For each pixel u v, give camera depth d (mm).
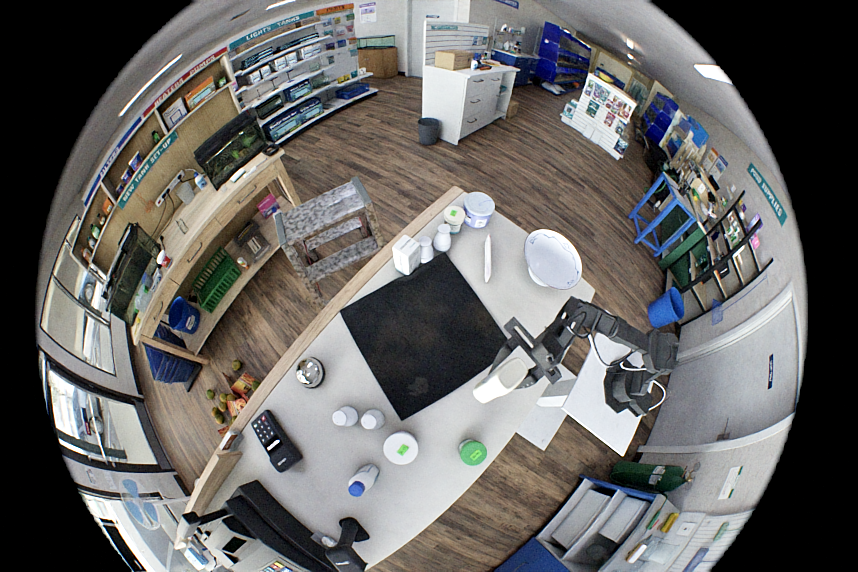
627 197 2182
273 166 1098
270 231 1635
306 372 600
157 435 1176
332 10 902
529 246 707
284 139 2219
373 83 2965
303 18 810
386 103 2605
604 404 702
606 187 2188
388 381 644
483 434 605
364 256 1185
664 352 379
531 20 1596
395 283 724
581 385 728
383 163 2114
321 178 2064
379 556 468
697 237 1152
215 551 225
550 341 362
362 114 2495
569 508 1109
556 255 731
